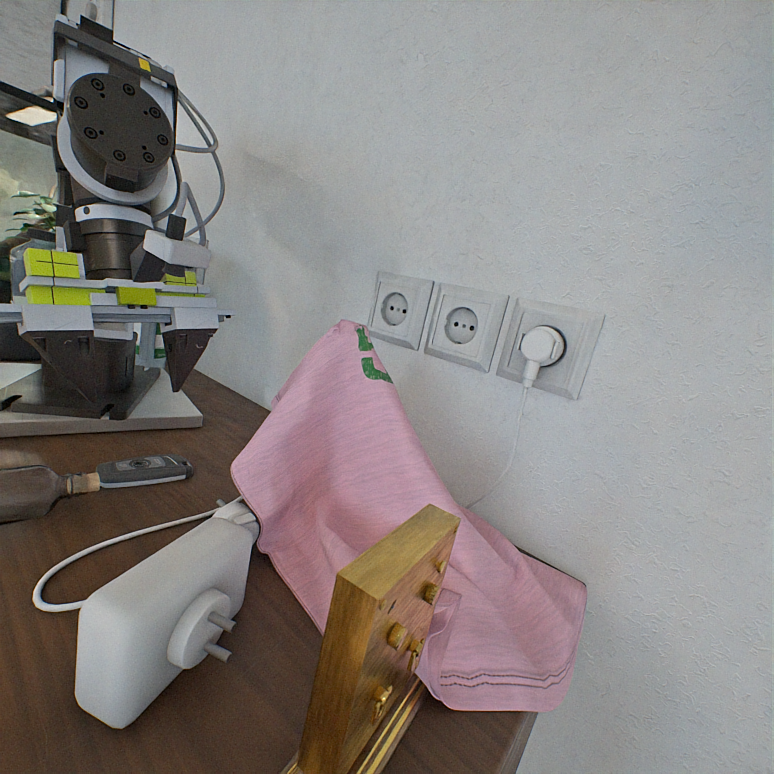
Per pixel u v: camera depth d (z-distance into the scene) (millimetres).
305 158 571
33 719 183
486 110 410
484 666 246
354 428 369
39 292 314
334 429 374
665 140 324
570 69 362
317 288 570
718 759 327
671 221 325
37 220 906
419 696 229
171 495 368
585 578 379
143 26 836
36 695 192
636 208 338
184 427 509
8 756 168
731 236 304
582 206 362
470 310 432
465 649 251
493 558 320
